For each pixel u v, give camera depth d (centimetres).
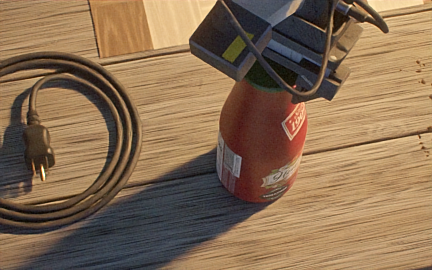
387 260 108.1
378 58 118.1
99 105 114.6
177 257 107.6
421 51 118.6
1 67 115.8
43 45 117.5
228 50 77.4
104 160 111.9
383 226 109.7
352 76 117.0
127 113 113.6
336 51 88.7
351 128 114.3
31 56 116.2
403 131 114.3
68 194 110.2
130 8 119.7
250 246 108.3
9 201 109.0
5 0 119.8
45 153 108.7
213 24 77.4
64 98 114.8
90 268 106.9
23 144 111.5
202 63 117.1
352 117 114.9
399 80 117.0
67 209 108.8
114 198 110.1
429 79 117.1
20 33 118.1
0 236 108.0
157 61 117.1
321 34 87.0
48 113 114.0
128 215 109.4
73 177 111.0
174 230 108.8
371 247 108.7
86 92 115.2
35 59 116.8
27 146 109.4
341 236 109.1
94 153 112.2
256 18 78.1
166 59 117.2
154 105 114.8
